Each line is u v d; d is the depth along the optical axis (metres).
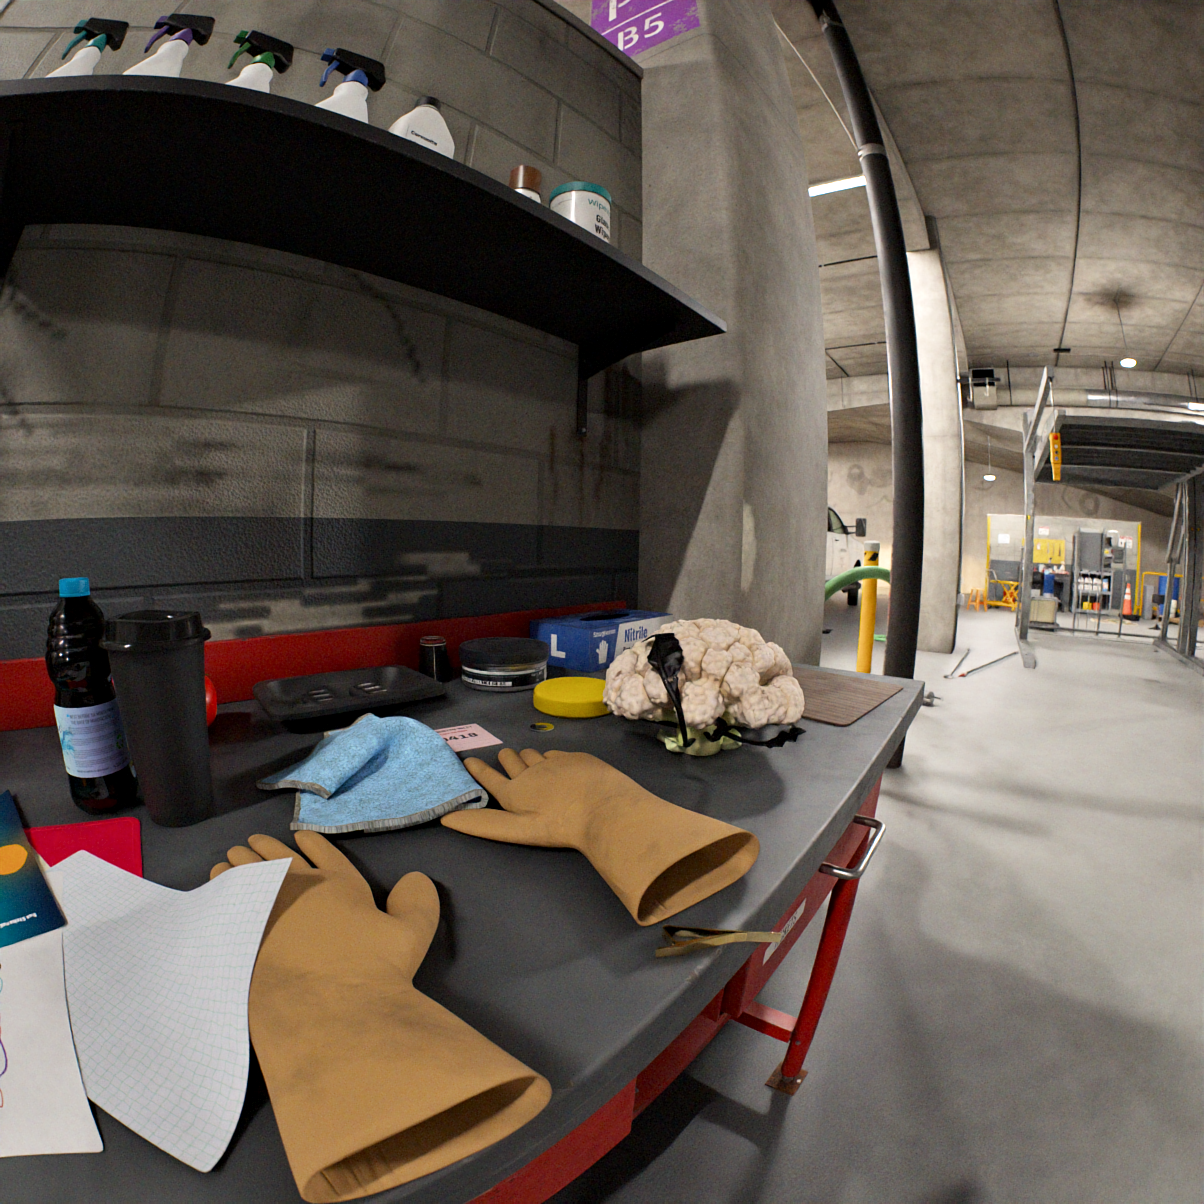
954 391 4.967
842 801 0.365
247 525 0.553
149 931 0.167
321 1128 0.082
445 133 0.543
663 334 0.837
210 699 0.436
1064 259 4.600
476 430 0.800
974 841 1.624
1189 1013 0.405
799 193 1.248
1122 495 10.244
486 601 0.844
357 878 0.222
